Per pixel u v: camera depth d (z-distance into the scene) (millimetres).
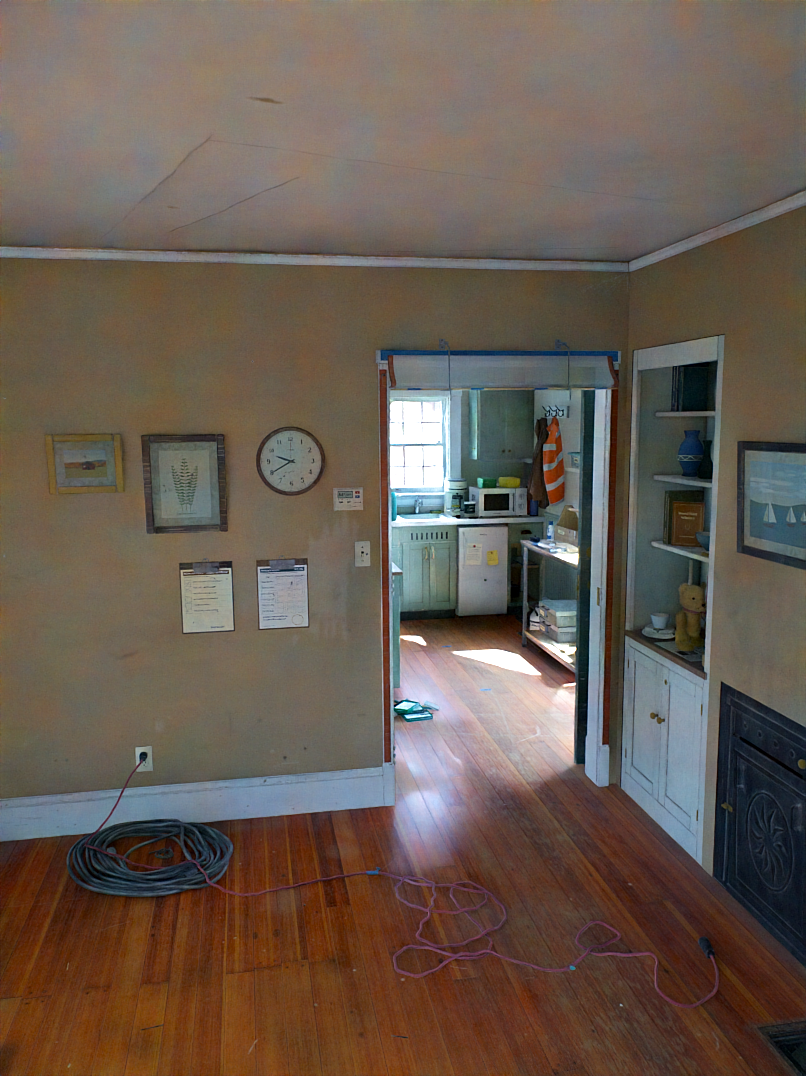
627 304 3915
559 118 2022
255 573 3779
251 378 3660
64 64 1694
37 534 3592
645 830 3763
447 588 7634
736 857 3205
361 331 3716
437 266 3724
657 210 2938
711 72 1762
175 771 3838
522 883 3345
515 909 3169
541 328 3858
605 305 3897
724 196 2761
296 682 3882
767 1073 2378
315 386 3713
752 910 3111
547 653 6578
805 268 2699
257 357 3652
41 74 1742
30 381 3504
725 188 2664
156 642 3743
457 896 3258
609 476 3989
